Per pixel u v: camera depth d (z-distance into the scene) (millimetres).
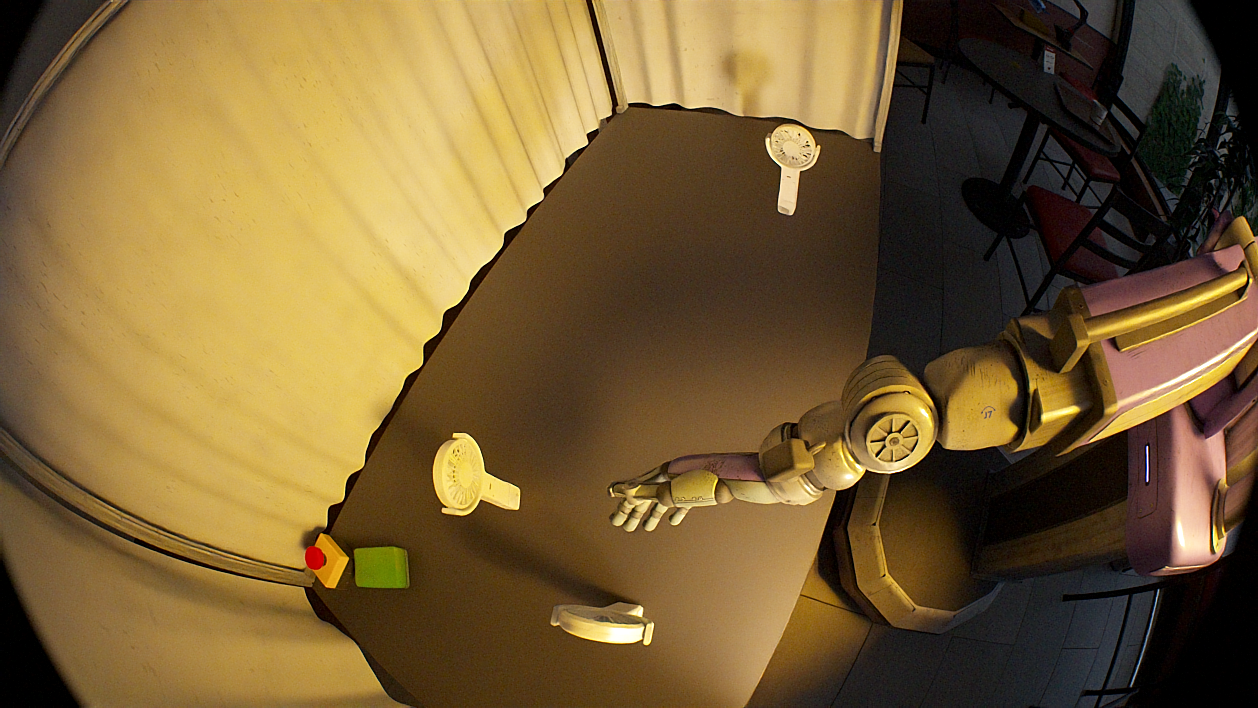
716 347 617
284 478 483
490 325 737
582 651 416
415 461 614
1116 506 235
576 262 775
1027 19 1275
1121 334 116
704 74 920
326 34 373
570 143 974
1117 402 106
